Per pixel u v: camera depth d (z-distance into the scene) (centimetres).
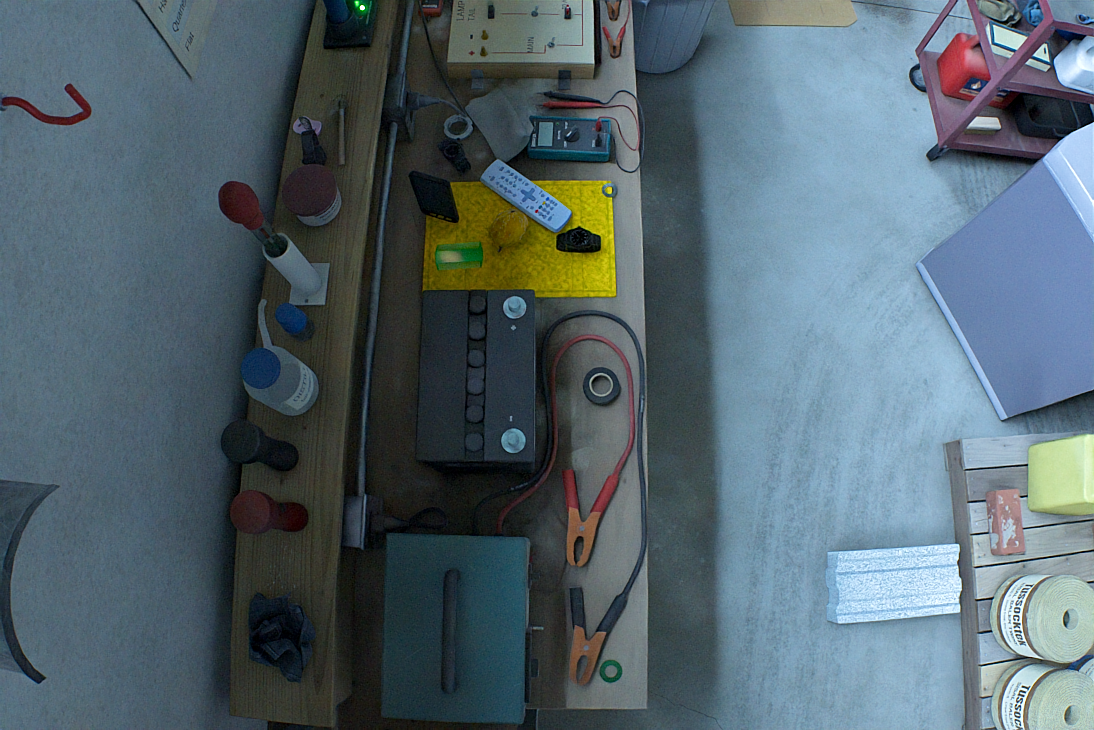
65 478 61.4
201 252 90.8
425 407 100.4
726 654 192.7
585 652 108.0
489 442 99.2
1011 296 183.5
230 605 98.9
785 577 198.5
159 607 78.3
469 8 136.9
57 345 60.4
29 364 56.2
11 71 50.6
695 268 223.8
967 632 188.2
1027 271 173.3
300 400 96.3
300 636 89.2
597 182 131.2
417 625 91.6
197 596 88.6
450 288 125.5
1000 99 220.1
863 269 224.3
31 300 56.3
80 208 63.1
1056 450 181.6
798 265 224.4
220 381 97.9
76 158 61.7
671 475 206.6
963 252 196.7
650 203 229.8
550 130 131.0
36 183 55.9
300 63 124.1
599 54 139.5
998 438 197.0
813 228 228.0
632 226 129.4
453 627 87.4
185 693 82.8
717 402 212.4
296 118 114.6
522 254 127.3
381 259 118.2
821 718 187.2
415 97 123.6
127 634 70.7
